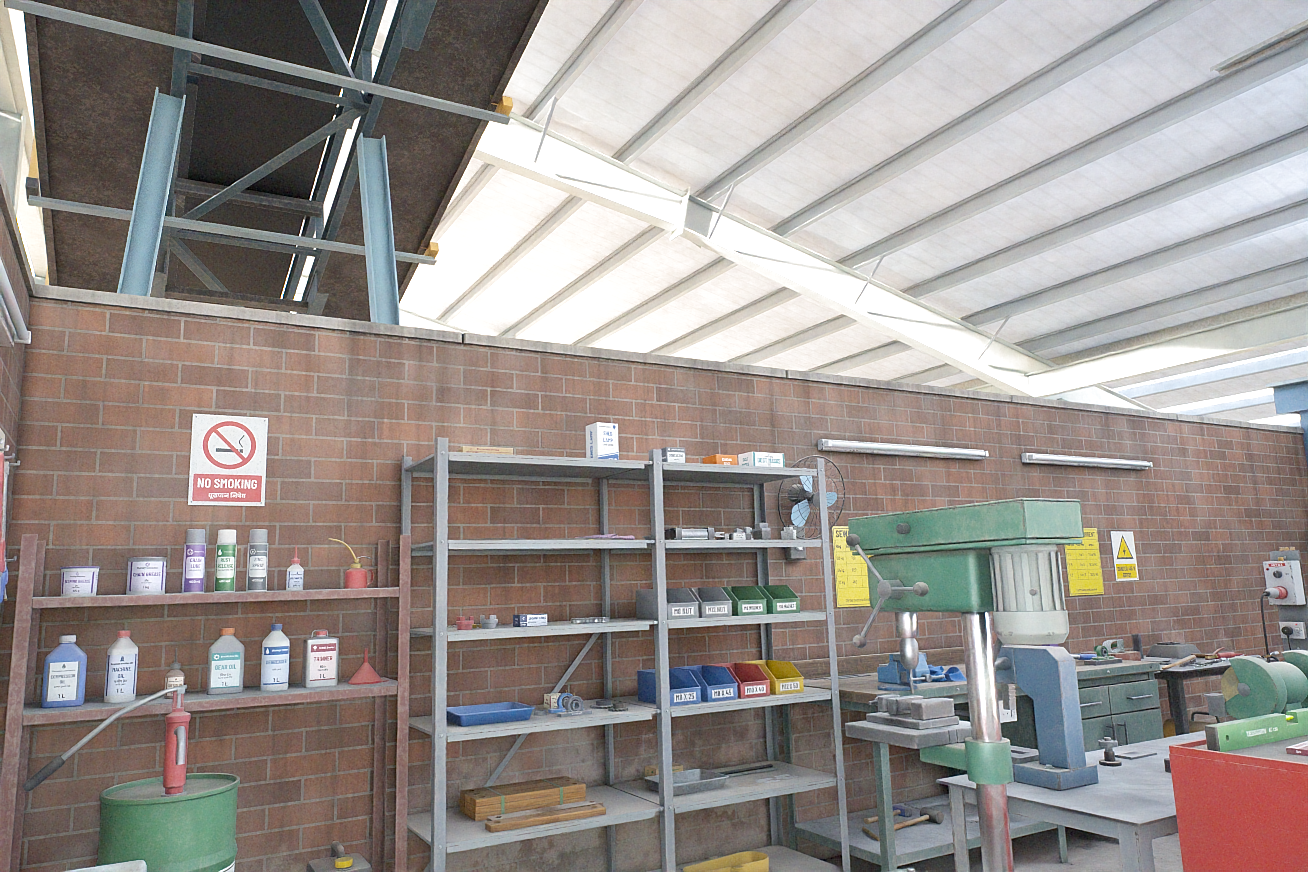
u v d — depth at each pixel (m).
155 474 3.280
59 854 2.964
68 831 2.986
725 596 3.894
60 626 3.066
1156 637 6.004
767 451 4.664
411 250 5.710
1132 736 4.614
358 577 3.280
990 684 1.870
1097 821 1.980
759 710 4.384
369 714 3.506
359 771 3.454
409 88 4.484
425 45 4.256
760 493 4.566
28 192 4.599
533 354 4.100
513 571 3.886
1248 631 6.543
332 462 3.591
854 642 2.030
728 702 3.707
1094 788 2.193
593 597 4.051
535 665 3.866
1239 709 2.760
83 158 4.580
